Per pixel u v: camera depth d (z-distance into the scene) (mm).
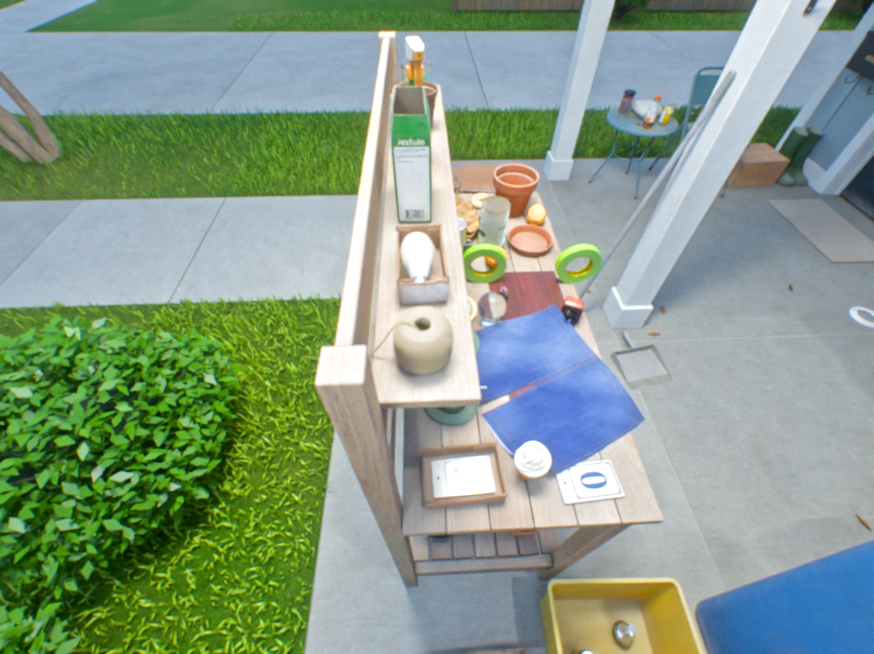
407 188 665
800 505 1640
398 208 695
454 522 761
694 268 2598
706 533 1568
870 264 2641
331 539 1542
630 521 765
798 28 1189
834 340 2214
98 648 1288
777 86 1313
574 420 895
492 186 2753
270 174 3284
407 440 868
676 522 1593
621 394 950
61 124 3848
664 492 1669
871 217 2973
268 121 3969
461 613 1394
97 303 2287
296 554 1487
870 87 2733
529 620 1383
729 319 2309
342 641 1341
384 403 483
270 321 2212
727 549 1532
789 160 3114
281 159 3457
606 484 802
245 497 1608
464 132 3723
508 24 6431
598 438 869
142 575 1440
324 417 1829
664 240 1795
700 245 2756
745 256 2683
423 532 750
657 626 1304
